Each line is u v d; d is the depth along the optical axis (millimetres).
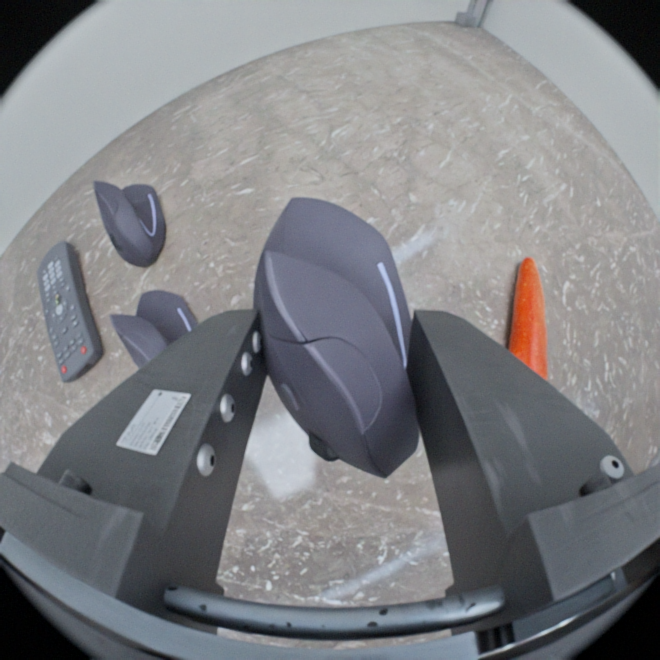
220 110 296
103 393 251
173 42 217
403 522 236
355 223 125
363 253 123
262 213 274
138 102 270
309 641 214
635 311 262
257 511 238
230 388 67
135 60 208
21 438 241
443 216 274
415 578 227
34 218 283
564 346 256
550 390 58
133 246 229
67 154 257
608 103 246
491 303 262
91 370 254
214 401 57
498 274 266
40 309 264
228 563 229
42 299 240
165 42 210
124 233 220
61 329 235
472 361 69
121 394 58
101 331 260
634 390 248
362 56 311
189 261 268
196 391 60
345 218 125
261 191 278
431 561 229
